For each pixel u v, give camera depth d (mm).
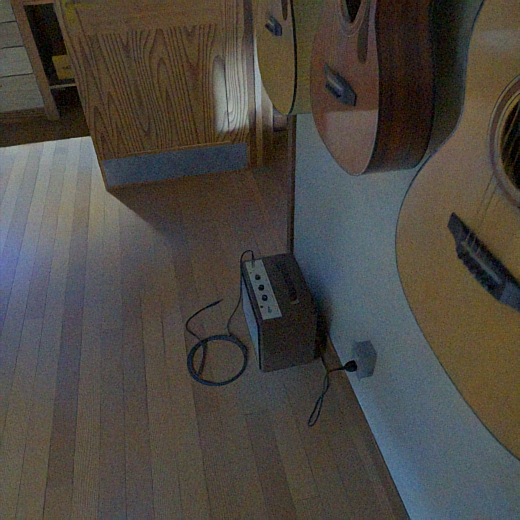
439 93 852
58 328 2034
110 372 1854
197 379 1812
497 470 876
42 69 3331
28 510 1481
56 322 2060
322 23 907
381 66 716
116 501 1491
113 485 1528
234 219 2561
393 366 1271
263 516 1441
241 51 2445
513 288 489
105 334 1999
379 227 1206
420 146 789
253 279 1782
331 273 1674
